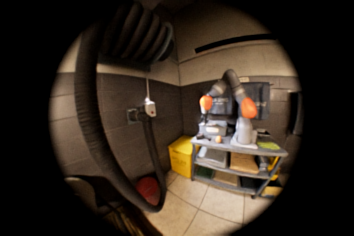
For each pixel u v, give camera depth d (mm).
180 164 1114
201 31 913
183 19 992
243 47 632
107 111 530
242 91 533
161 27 343
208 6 565
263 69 561
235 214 323
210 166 777
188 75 1349
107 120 532
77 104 111
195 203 616
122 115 656
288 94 378
